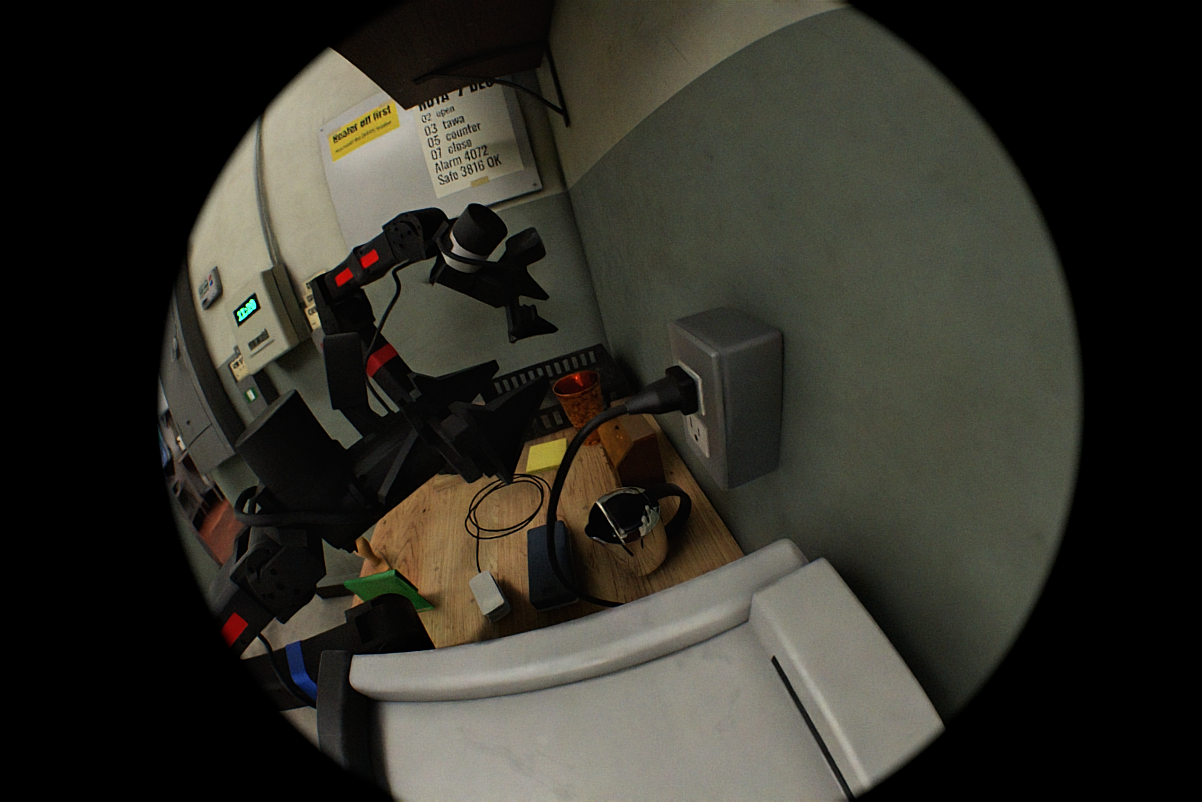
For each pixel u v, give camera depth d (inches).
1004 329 2.44
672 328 9.21
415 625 9.54
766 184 5.93
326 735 3.23
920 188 2.89
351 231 24.95
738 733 4.45
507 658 5.96
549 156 27.59
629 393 30.11
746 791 3.24
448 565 17.80
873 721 2.85
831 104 3.43
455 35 10.72
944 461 3.94
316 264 25.44
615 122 11.92
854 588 7.00
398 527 21.34
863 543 6.44
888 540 5.57
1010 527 2.58
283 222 21.73
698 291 11.24
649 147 10.17
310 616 42.85
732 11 3.54
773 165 5.46
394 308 30.38
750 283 8.07
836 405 6.43
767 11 2.92
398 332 31.62
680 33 5.30
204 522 78.96
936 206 2.79
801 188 5.09
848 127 3.44
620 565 15.51
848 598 4.95
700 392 8.50
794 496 9.24
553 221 30.80
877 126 2.95
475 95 22.23
